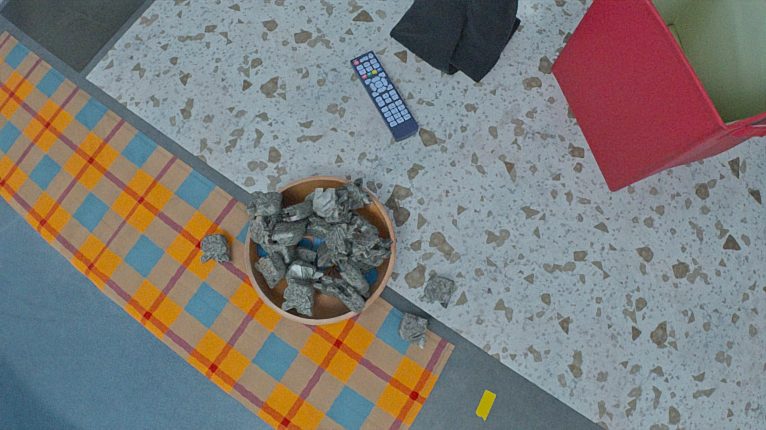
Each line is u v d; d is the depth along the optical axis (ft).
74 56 2.592
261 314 2.221
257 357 2.170
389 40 2.603
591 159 2.428
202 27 2.628
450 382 2.150
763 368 2.145
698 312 2.224
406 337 2.133
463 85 2.532
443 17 2.398
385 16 2.644
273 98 2.508
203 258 2.209
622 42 1.851
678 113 1.677
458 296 2.245
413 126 2.394
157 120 2.476
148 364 4.790
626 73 1.903
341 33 2.614
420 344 2.138
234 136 2.451
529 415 2.112
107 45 2.612
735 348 2.175
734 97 2.179
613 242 2.315
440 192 2.378
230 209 2.353
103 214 2.341
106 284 2.241
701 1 2.155
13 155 2.430
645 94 1.831
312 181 2.189
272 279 2.013
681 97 1.630
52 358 4.781
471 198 2.370
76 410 4.644
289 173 2.400
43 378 4.721
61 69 2.574
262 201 2.029
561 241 2.316
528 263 2.287
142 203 2.341
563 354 2.177
